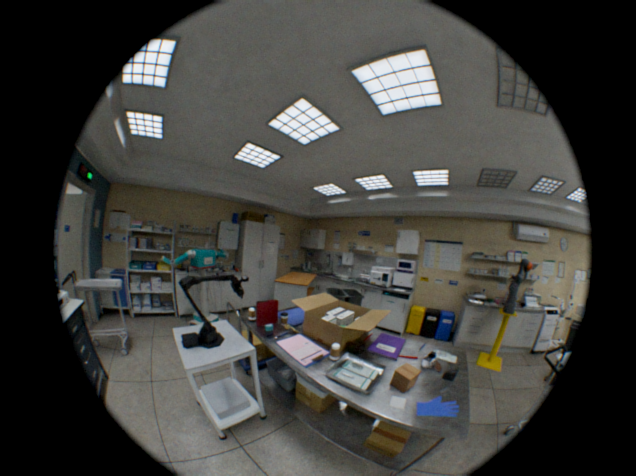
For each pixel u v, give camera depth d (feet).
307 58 1.914
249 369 4.527
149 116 2.088
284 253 15.260
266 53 1.638
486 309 5.439
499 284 5.988
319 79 2.597
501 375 2.606
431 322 8.075
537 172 1.972
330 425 2.411
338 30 1.090
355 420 2.559
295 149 6.287
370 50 1.516
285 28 1.002
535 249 4.041
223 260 10.811
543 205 2.710
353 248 12.856
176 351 4.219
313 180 9.819
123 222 4.696
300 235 16.634
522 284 4.677
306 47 1.585
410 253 9.577
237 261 11.031
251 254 10.820
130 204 4.965
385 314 3.575
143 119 1.985
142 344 3.294
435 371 2.061
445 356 2.433
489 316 5.224
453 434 0.590
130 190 4.773
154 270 5.940
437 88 1.947
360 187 10.149
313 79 2.602
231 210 10.976
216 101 2.890
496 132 2.133
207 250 6.974
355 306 4.543
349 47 1.529
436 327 7.874
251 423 2.474
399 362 2.576
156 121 2.513
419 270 9.964
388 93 2.714
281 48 1.556
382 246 11.929
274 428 2.501
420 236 10.045
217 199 9.998
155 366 2.768
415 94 2.448
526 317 3.363
